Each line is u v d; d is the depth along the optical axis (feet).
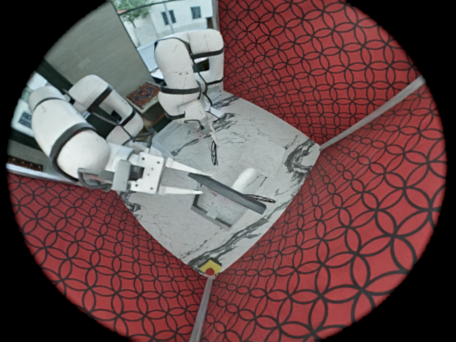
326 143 1.667
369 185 0.529
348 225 0.505
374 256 0.198
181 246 1.446
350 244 0.385
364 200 0.506
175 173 1.792
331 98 1.046
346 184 0.794
